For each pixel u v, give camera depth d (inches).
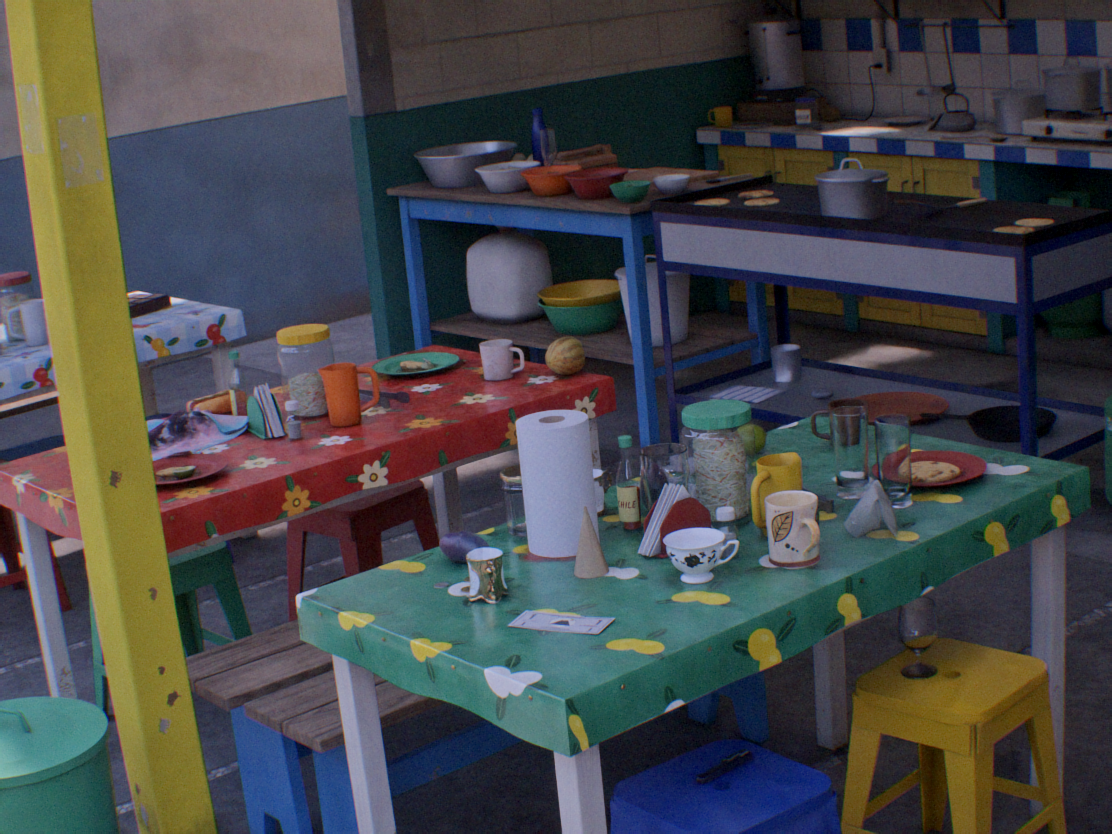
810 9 325.45
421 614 117.80
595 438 175.06
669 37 319.54
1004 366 278.53
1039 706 128.16
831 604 116.17
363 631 117.66
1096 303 279.00
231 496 148.64
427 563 127.28
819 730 158.56
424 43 286.52
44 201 124.53
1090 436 208.59
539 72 302.16
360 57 279.27
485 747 145.12
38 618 166.57
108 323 127.28
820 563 119.82
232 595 174.18
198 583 171.38
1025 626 179.67
